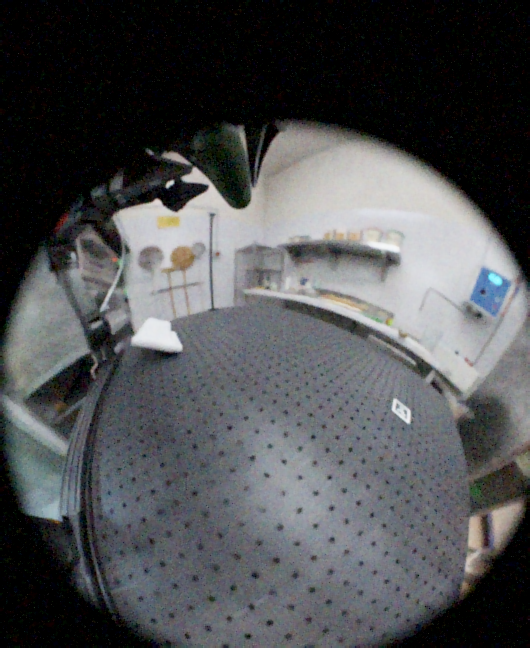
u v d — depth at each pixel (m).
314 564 0.061
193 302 1.423
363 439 0.165
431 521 0.059
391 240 0.353
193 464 0.124
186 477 0.112
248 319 0.525
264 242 1.277
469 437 0.308
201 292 1.297
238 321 0.497
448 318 0.414
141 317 1.030
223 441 0.150
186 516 0.083
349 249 0.653
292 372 0.261
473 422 0.311
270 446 0.160
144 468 0.103
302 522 0.094
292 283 1.437
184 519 0.080
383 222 0.336
